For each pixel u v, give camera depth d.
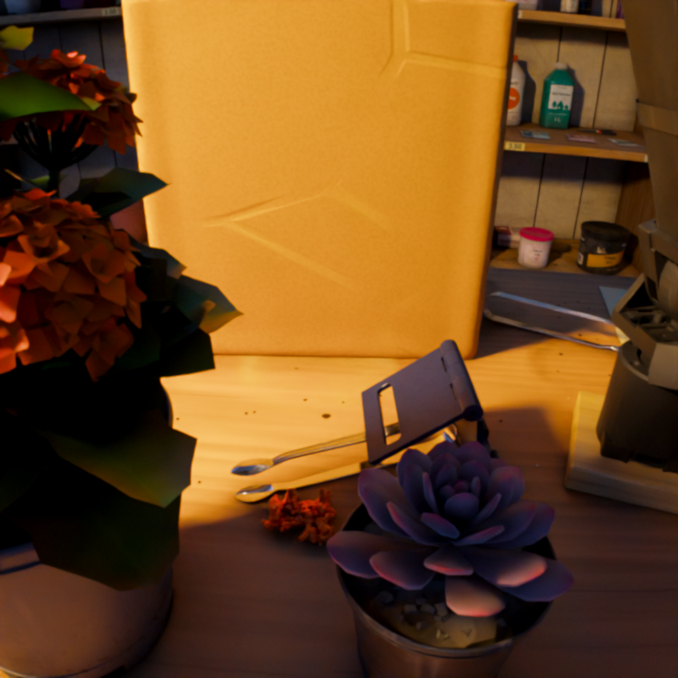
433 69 0.347
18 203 0.121
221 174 0.382
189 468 0.150
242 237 0.405
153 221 0.397
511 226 2.009
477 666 0.183
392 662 0.191
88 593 0.185
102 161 1.983
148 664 0.230
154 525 0.162
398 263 0.415
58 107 0.139
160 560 0.156
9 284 0.112
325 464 0.347
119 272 0.125
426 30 0.335
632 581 0.271
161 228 0.400
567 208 1.956
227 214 0.396
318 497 0.323
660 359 0.291
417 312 0.435
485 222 0.397
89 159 1.981
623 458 0.323
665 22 0.209
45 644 0.189
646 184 1.697
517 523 0.180
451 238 0.405
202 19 0.331
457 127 0.366
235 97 0.356
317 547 0.291
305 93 0.355
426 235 0.404
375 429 0.328
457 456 0.206
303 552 0.288
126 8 0.326
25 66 0.162
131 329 0.144
